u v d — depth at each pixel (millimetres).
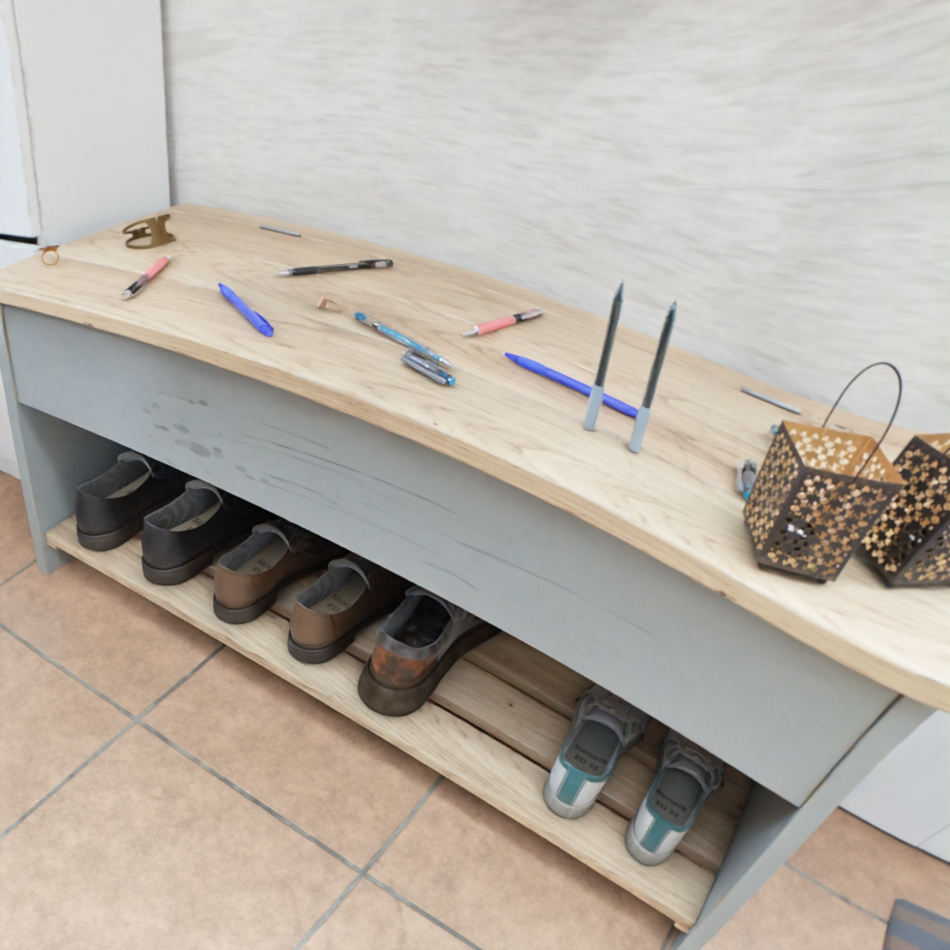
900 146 547
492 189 760
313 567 1072
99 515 1083
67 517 1180
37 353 904
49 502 1136
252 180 957
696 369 683
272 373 665
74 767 988
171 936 845
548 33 631
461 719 1012
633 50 602
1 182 881
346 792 951
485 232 803
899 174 553
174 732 1017
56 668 1092
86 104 844
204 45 852
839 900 802
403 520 705
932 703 423
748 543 502
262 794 954
